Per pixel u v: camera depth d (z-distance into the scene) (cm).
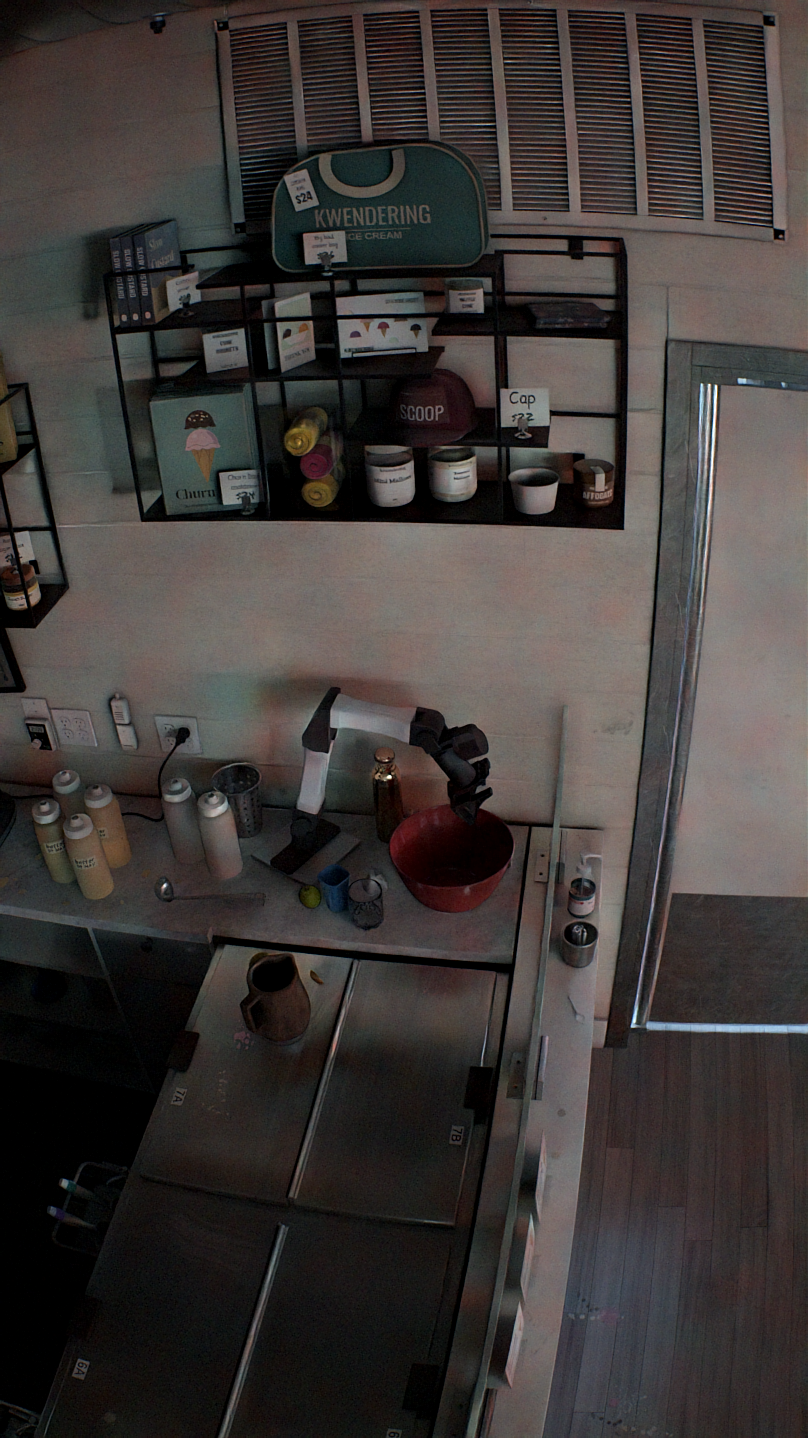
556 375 198.5
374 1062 207.5
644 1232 252.0
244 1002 201.8
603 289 186.2
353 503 208.5
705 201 169.9
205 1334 154.8
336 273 176.8
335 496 207.2
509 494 207.3
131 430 222.6
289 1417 139.5
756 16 143.7
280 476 222.8
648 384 195.5
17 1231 259.8
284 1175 185.2
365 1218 178.1
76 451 227.9
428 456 205.2
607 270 183.8
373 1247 170.6
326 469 201.4
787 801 254.1
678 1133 279.0
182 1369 147.9
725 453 207.3
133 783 283.2
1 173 190.0
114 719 267.3
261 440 197.4
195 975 254.2
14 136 184.3
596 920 233.8
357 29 161.7
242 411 198.6
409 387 188.0
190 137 181.4
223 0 128.3
